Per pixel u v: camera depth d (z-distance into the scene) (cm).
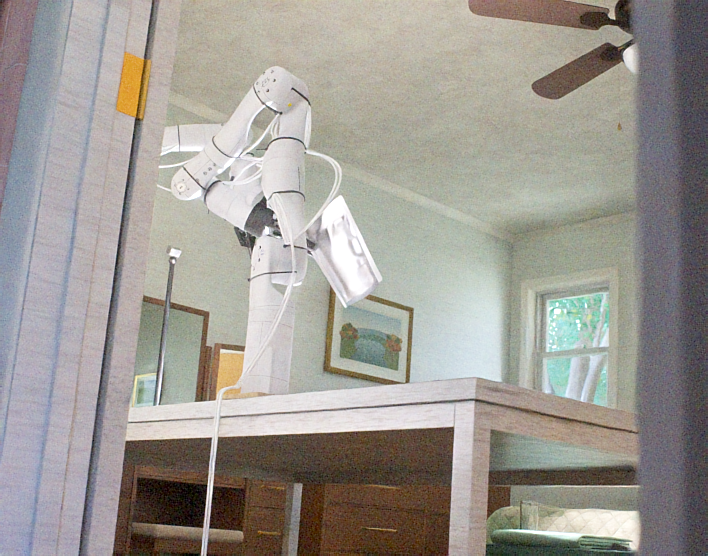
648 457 29.9
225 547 397.6
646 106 32.8
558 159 517.9
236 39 415.3
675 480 29.1
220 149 226.3
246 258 493.4
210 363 458.5
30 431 120.9
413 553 481.8
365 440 221.8
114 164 134.7
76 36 133.0
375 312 549.7
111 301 134.2
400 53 417.3
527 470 275.7
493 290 630.9
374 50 416.4
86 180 130.0
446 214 607.0
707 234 32.3
